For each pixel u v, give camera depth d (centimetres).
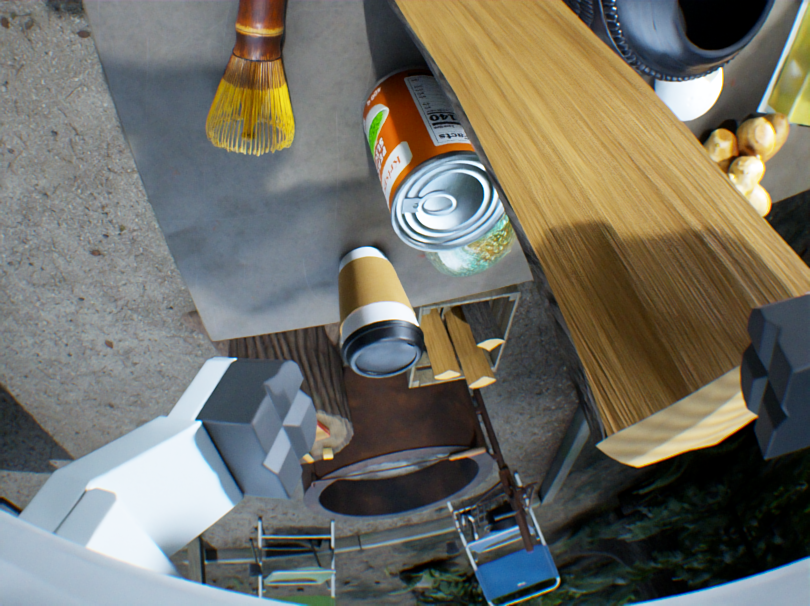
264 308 52.8
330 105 41.8
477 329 174.4
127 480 6.3
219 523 313.9
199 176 43.3
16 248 160.8
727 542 332.1
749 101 49.7
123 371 203.1
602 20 30.9
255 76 34.9
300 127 42.4
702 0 37.5
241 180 44.1
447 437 193.5
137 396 214.2
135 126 39.8
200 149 41.9
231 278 49.9
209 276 49.3
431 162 32.2
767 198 47.3
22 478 256.2
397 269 52.7
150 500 6.5
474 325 176.0
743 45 29.6
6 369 194.6
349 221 48.4
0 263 163.1
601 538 500.5
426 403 204.6
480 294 171.6
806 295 6.1
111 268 171.6
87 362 197.3
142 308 184.0
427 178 33.2
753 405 6.4
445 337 191.9
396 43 39.9
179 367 205.7
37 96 134.7
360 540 356.2
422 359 202.4
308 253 49.7
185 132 40.9
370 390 208.7
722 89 48.0
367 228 49.2
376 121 38.9
